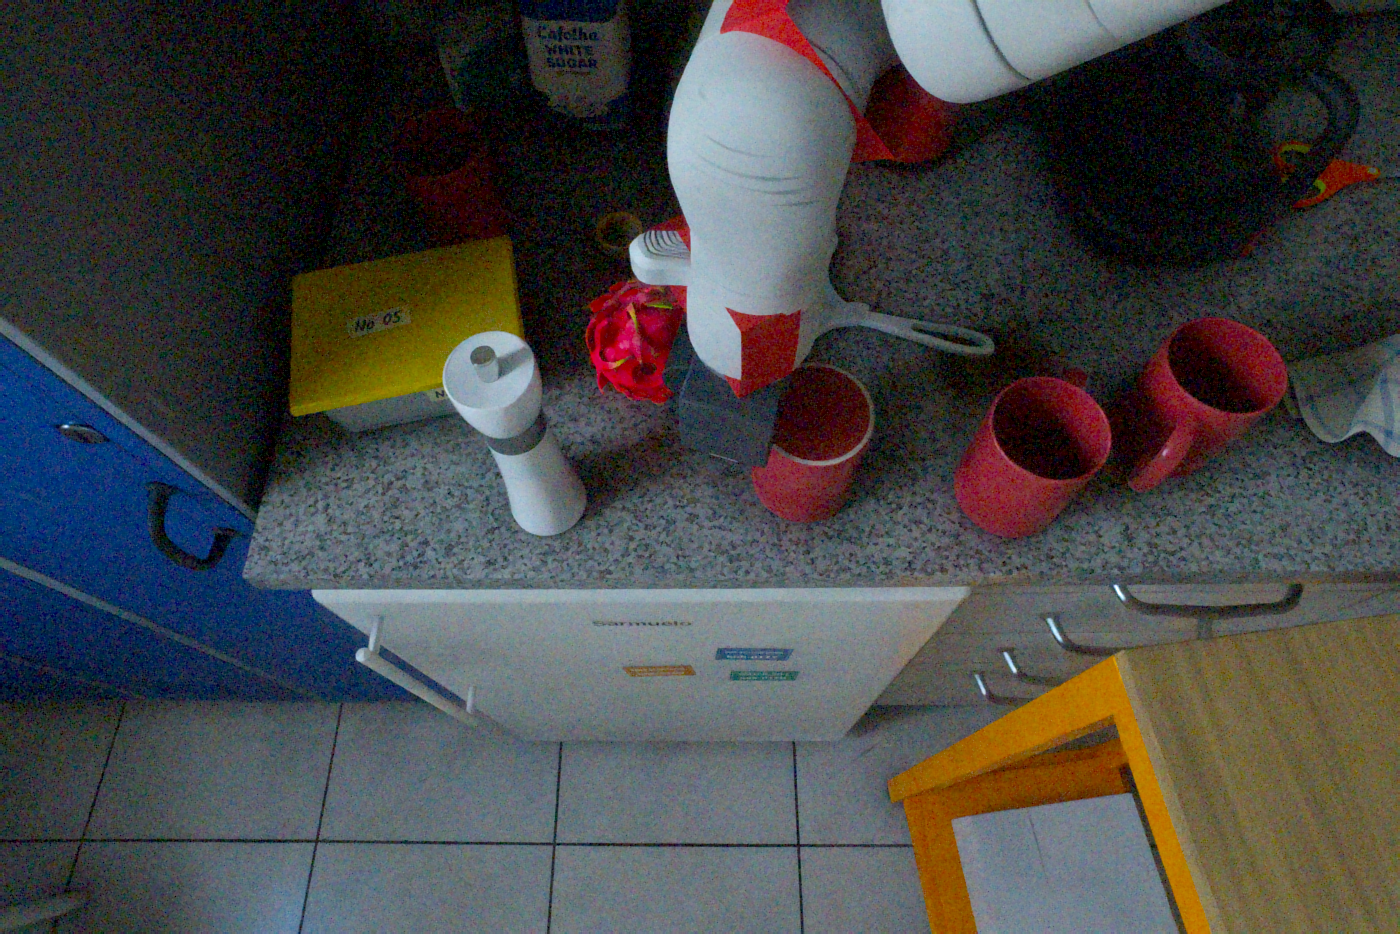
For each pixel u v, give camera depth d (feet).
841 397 1.839
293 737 4.736
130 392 1.707
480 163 2.228
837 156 0.946
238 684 4.209
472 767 4.630
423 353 2.048
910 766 4.550
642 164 2.605
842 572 1.986
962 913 3.796
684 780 4.561
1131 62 2.422
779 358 1.427
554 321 2.346
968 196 2.499
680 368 1.610
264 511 2.113
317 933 4.286
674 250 1.532
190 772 4.669
